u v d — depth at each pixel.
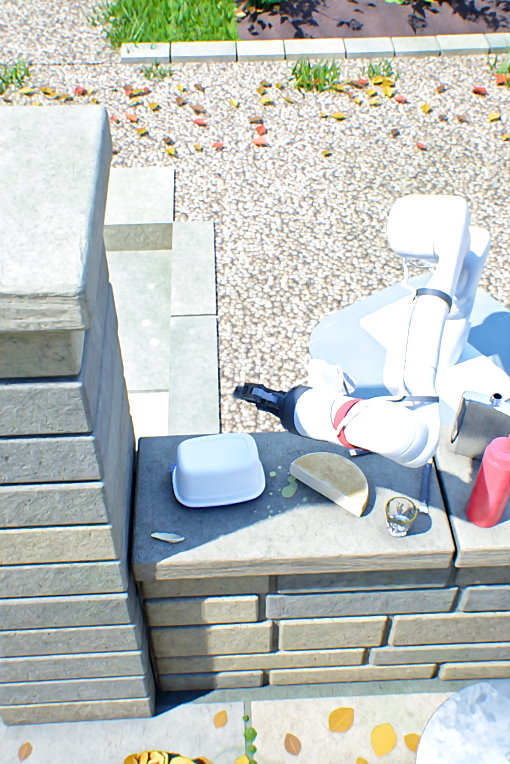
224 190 2.770
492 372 1.791
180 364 2.219
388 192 2.761
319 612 1.521
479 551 1.334
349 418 1.150
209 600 1.467
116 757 1.651
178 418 2.093
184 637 1.557
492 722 1.387
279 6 3.513
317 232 2.618
